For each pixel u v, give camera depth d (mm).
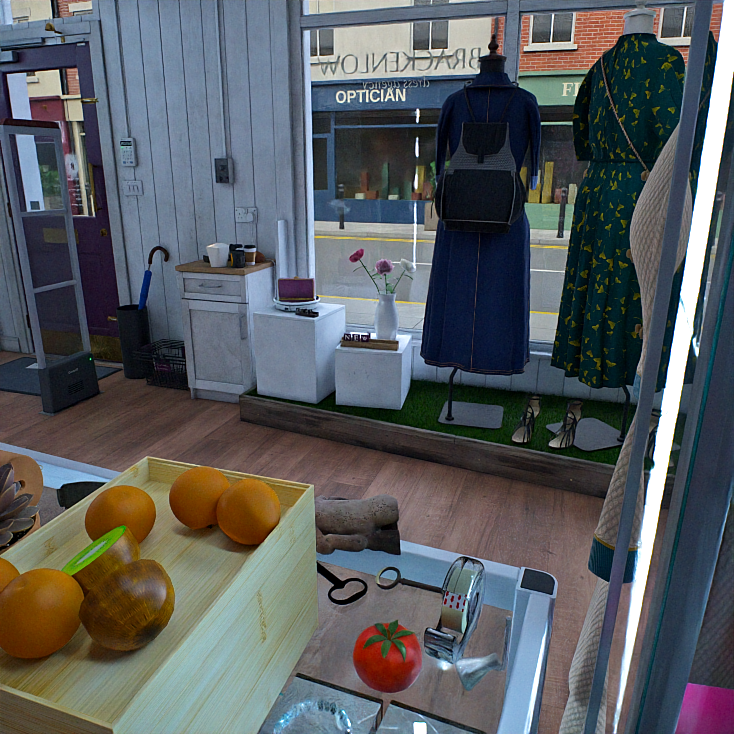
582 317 2525
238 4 3187
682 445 190
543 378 3256
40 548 446
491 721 1481
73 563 405
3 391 3682
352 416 2954
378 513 650
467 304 2634
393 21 3012
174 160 3589
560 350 2656
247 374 3368
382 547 656
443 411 3003
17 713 310
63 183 3266
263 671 452
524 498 2507
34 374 3974
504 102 2426
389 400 3033
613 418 2968
